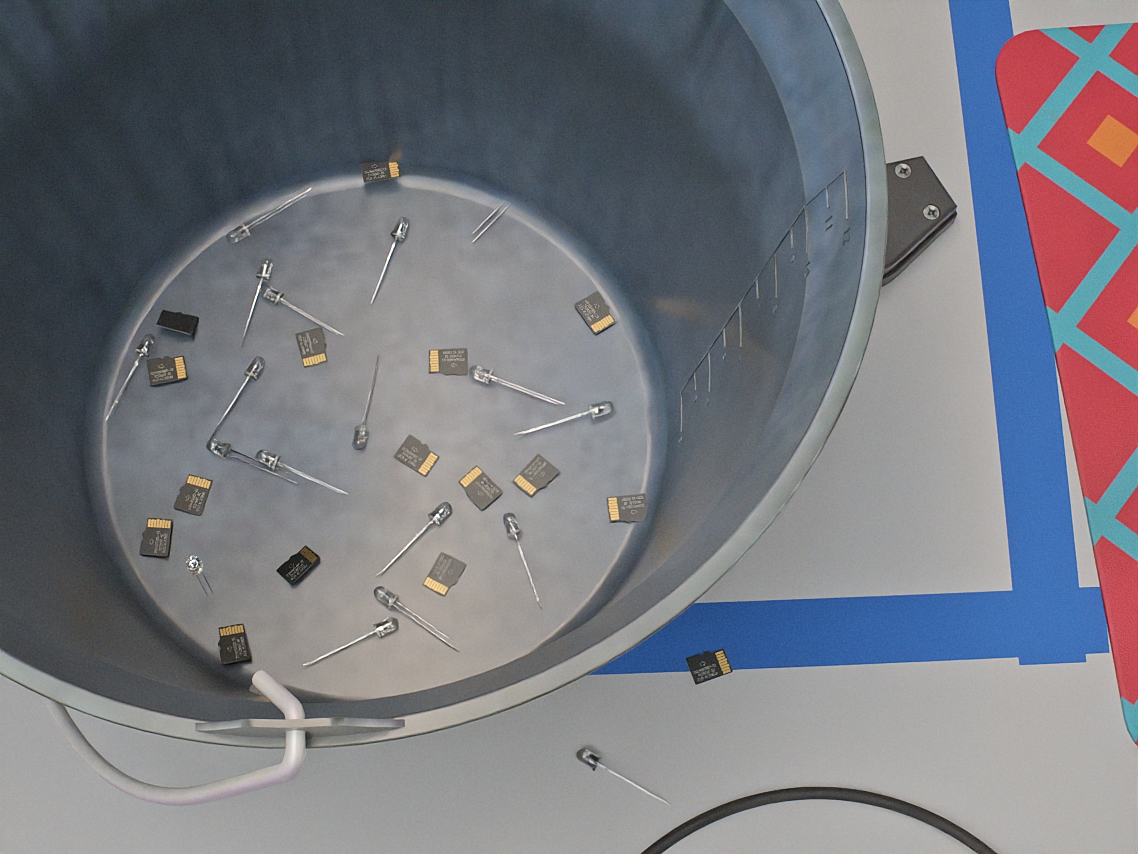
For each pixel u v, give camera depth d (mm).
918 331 813
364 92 777
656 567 607
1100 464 794
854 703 768
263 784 522
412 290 809
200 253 813
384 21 738
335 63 759
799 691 769
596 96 730
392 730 524
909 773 760
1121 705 768
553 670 530
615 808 755
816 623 777
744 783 758
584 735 763
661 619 534
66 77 693
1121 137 838
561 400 796
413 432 791
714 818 749
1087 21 858
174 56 724
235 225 816
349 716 535
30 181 706
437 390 797
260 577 773
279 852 748
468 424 793
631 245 780
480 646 766
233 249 813
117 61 707
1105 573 781
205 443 789
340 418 793
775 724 765
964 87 847
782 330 621
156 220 788
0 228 697
